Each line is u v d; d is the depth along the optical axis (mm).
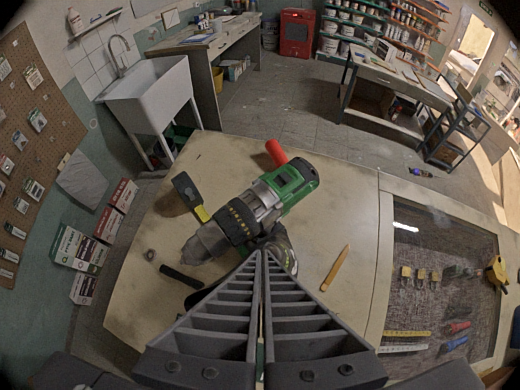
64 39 506
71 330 959
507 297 270
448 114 1271
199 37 1156
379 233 445
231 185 517
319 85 2316
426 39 1653
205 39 1137
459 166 1713
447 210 464
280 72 2474
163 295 390
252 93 2208
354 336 53
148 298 385
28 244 658
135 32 1001
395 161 1711
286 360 57
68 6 369
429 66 1219
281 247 216
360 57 1335
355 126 1932
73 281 1056
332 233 451
